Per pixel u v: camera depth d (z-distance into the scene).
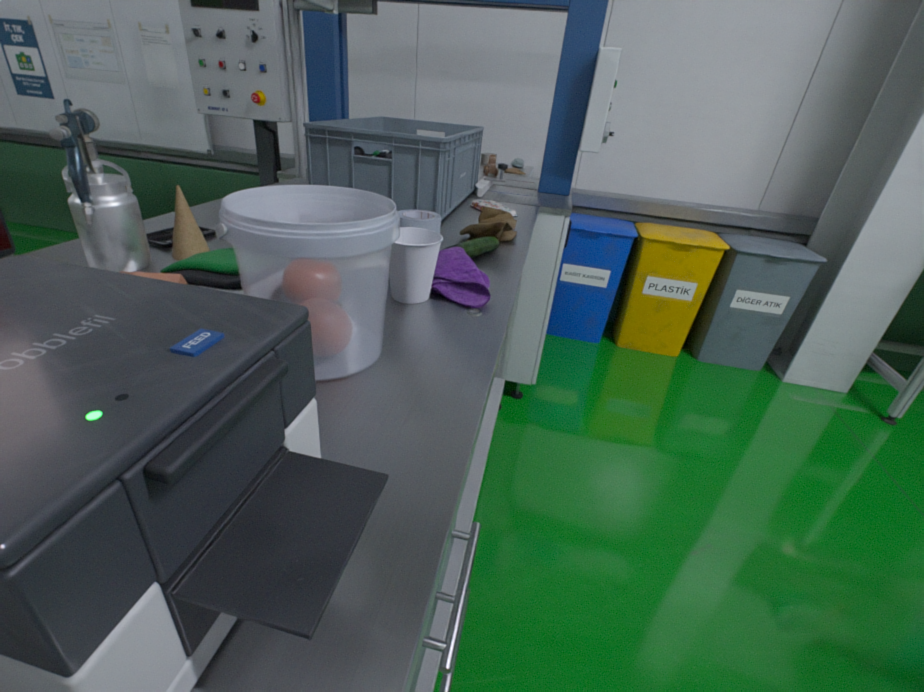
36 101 2.973
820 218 2.276
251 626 0.307
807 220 2.323
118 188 0.754
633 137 2.447
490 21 2.356
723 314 2.314
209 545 0.257
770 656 1.142
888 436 2.001
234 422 0.237
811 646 1.172
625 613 1.210
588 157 2.541
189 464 0.209
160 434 0.207
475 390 0.572
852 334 2.164
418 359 0.626
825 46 2.105
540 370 2.256
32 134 3.117
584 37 1.542
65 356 0.245
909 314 2.426
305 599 0.236
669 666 1.103
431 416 0.519
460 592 0.480
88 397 0.217
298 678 0.283
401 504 0.407
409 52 2.506
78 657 0.185
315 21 1.707
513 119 2.540
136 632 0.215
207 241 0.984
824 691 1.082
